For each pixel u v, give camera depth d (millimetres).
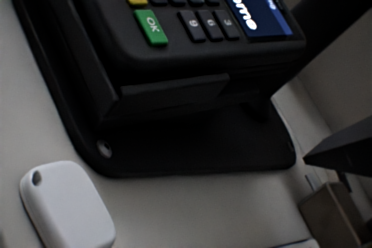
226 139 394
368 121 127
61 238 213
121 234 256
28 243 209
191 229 306
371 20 657
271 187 428
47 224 213
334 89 676
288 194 448
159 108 293
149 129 316
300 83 684
